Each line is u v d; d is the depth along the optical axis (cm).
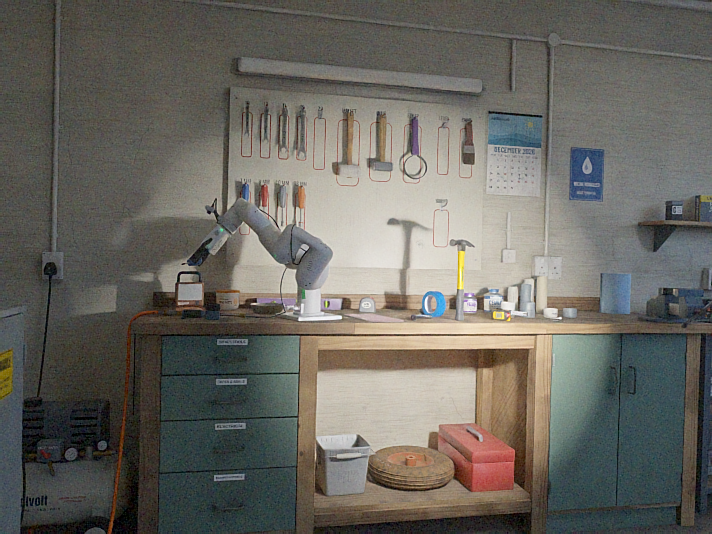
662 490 260.8
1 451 164.6
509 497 247.7
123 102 268.4
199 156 275.8
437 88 293.6
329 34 287.4
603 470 254.5
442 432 284.1
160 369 215.6
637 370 257.0
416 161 294.3
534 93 310.6
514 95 308.3
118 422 270.6
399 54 294.9
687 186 331.2
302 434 226.9
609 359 254.0
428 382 301.4
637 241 325.2
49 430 225.4
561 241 315.6
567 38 314.0
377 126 289.8
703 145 332.8
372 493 245.9
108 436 245.1
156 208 272.2
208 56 275.8
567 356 249.8
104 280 268.1
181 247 274.9
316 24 286.0
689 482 263.7
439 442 287.7
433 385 302.0
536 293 313.1
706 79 332.4
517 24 307.9
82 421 228.3
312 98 282.9
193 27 274.1
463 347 242.1
